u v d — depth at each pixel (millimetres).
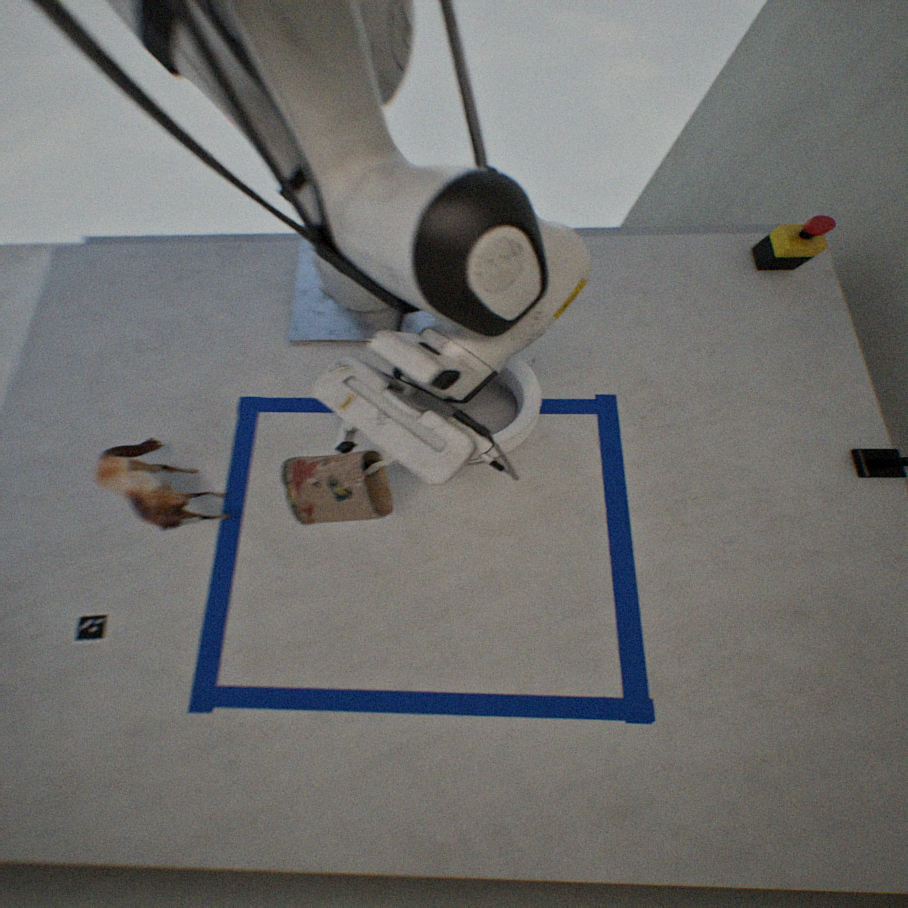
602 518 470
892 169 545
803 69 679
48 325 570
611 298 553
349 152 187
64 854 395
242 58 229
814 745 400
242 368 541
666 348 529
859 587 440
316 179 198
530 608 445
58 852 395
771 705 411
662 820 387
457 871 381
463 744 410
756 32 781
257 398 527
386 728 416
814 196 660
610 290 557
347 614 449
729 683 418
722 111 879
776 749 401
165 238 611
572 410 508
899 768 393
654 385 515
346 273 246
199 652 442
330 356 542
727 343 528
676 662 425
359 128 180
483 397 510
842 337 525
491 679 426
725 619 435
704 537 460
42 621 457
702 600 441
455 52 150
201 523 483
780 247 517
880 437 486
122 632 451
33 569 474
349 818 396
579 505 475
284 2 132
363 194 186
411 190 157
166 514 354
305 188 334
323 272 492
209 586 462
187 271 589
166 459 508
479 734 412
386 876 411
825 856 376
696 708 413
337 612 450
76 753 419
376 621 446
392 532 473
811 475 476
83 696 434
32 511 494
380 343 219
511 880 407
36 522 490
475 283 174
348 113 172
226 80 148
